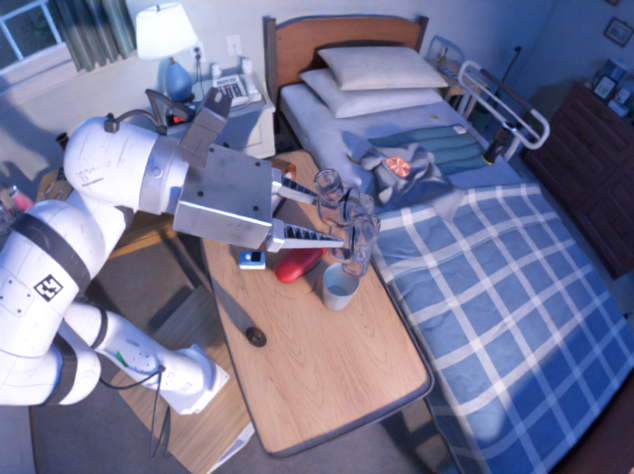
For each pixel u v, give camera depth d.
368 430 1.077
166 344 0.661
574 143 1.588
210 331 0.693
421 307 0.796
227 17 1.105
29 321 0.158
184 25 0.885
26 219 0.158
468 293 0.831
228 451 0.710
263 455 0.995
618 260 1.459
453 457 0.738
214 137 0.211
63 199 1.082
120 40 0.865
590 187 1.564
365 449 1.030
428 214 0.963
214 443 0.544
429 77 1.204
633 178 1.233
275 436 0.472
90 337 0.367
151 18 0.787
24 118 0.962
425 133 1.255
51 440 0.861
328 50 1.258
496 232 0.958
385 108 1.270
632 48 1.147
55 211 0.175
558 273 0.885
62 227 0.176
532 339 0.749
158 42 0.857
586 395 0.636
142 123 1.362
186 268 1.440
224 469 0.944
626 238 1.369
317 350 0.572
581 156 1.567
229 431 0.564
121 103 1.209
